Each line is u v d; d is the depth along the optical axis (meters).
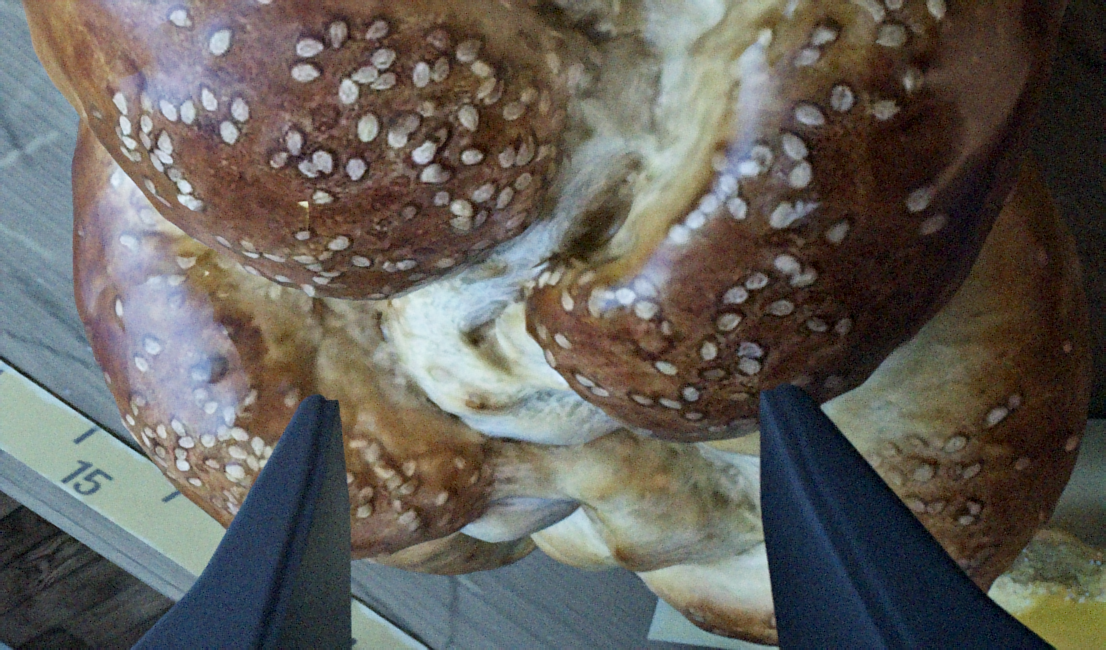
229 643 0.092
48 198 0.272
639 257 0.164
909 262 0.154
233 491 0.209
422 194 0.161
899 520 0.092
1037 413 0.195
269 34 0.154
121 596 1.997
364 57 0.153
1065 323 0.194
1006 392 0.192
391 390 0.207
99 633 2.072
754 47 0.151
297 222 0.165
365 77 0.153
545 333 0.177
